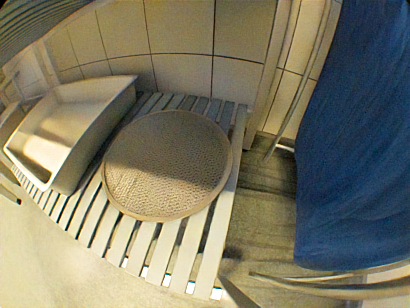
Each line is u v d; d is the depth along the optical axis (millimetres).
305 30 231
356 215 112
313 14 187
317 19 193
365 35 79
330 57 185
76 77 493
